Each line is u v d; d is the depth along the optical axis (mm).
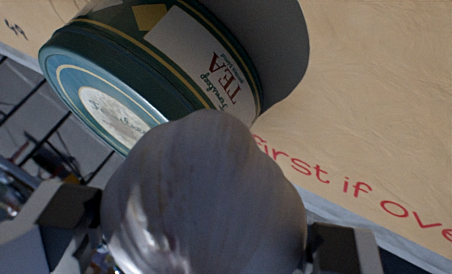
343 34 176
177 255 93
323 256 94
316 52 194
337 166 265
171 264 95
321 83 210
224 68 214
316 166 281
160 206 90
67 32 209
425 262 301
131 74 192
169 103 196
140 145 97
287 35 196
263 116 269
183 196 89
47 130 4955
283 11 186
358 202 287
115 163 4248
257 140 300
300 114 242
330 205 317
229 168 90
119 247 97
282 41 202
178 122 100
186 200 89
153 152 94
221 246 92
